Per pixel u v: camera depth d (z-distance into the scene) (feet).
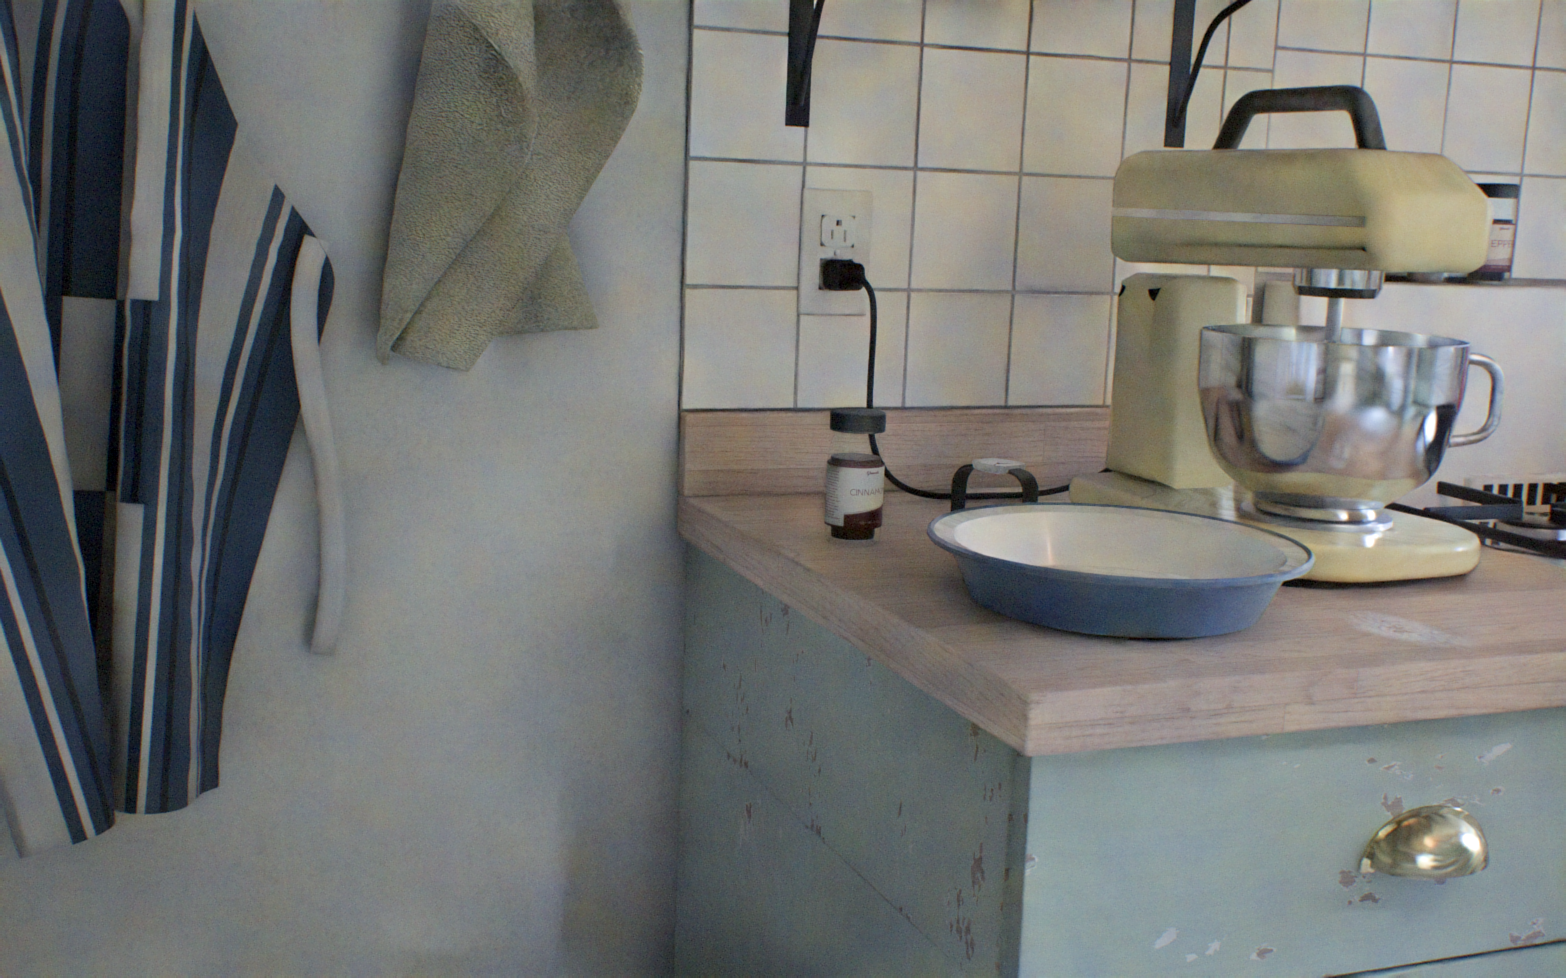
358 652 4.776
